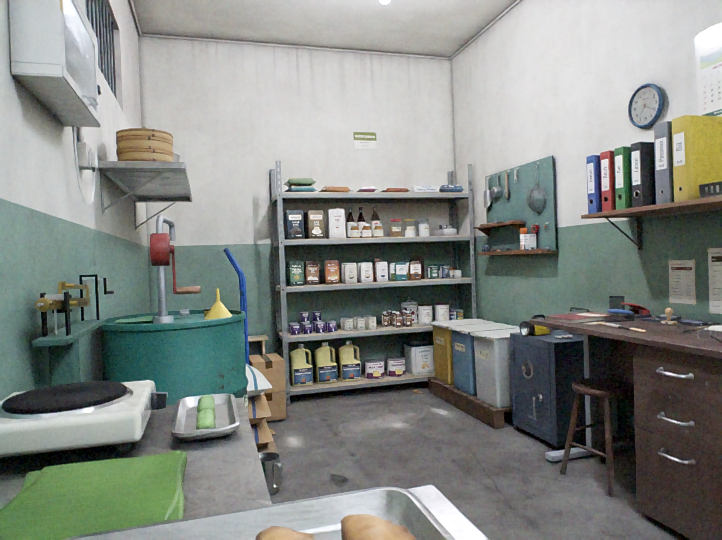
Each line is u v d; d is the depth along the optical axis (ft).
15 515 1.884
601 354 9.189
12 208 4.069
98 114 5.701
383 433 10.771
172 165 7.659
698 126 7.243
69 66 4.554
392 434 10.689
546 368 9.575
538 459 9.095
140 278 11.732
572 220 10.857
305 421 11.779
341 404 13.070
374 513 1.532
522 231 12.043
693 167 7.225
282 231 13.135
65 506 1.944
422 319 14.478
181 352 6.318
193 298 13.754
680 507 6.321
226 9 12.272
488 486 8.105
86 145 6.213
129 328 6.241
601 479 8.193
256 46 14.180
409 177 15.432
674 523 6.413
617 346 9.073
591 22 10.091
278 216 13.105
